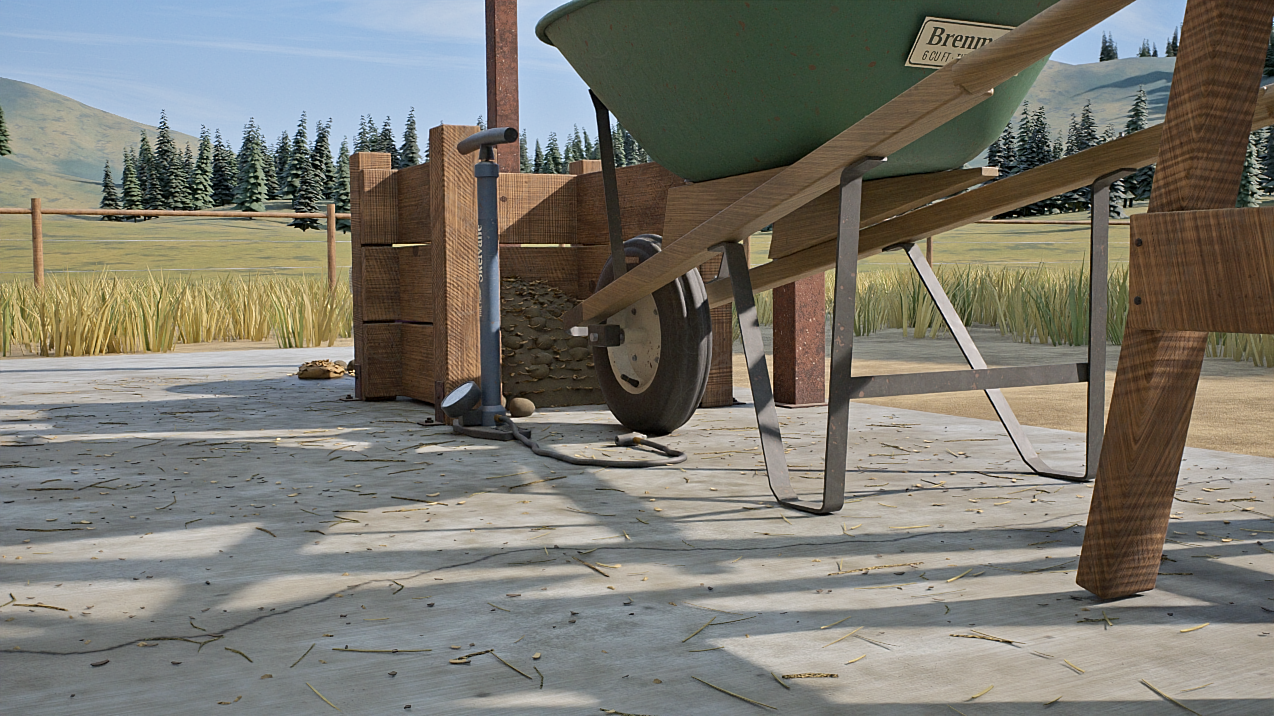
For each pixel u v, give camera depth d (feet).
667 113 6.310
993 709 2.885
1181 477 6.056
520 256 10.751
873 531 4.895
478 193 8.008
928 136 5.683
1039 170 5.950
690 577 4.190
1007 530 4.878
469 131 8.485
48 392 11.460
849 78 5.402
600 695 3.020
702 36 5.718
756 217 5.785
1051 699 2.945
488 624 3.650
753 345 5.904
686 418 7.878
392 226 10.207
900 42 5.318
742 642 3.442
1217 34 3.350
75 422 8.989
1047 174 5.914
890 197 6.563
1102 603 3.788
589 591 4.020
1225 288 3.291
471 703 2.973
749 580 4.138
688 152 6.363
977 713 2.860
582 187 10.844
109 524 5.201
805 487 5.920
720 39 5.636
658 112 6.378
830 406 5.146
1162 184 3.522
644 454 7.073
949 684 3.066
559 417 8.969
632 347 8.332
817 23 5.289
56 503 5.705
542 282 10.656
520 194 10.721
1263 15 3.411
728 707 2.925
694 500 5.616
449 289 8.477
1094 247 5.782
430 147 8.606
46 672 3.230
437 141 8.477
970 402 9.683
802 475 6.272
